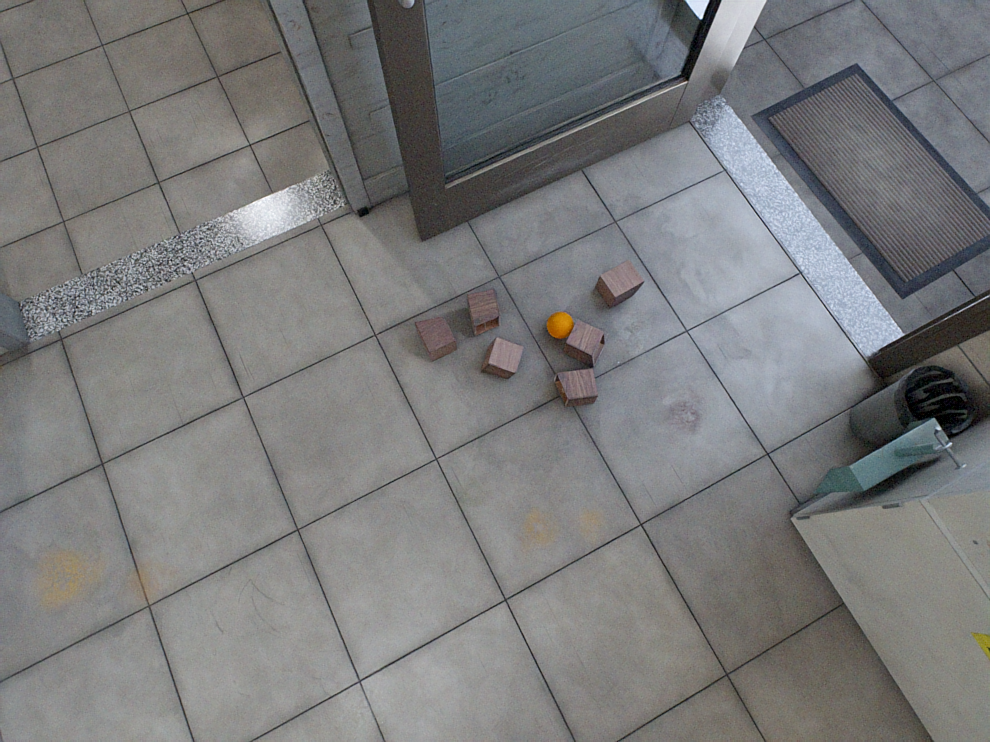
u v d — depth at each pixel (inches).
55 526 63.32
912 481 48.10
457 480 64.87
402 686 58.98
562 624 60.69
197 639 60.16
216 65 81.00
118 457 65.48
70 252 72.72
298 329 69.91
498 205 74.02
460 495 64.40
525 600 61.34
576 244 73.28
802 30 83.17
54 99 79.27
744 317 70.55
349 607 61.09
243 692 58.78
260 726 57.92
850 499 53.71
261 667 59.44
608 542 63.18
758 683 59.18
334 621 60.73
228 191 75.28
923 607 46.87
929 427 50.47
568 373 65.11
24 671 59.26
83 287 71.36
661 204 74.95
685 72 69.07
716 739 57.74
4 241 73.12
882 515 46.37
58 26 82.85
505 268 72.30
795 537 63.25
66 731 57.74
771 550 62.86
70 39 82.19
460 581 61.86
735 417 67.01
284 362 68.72
